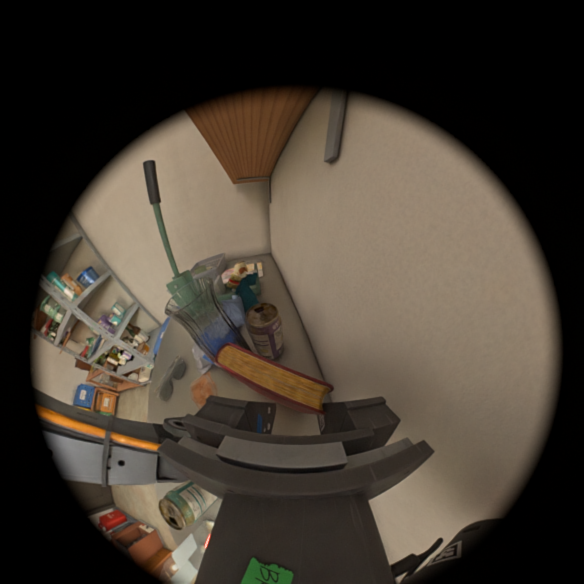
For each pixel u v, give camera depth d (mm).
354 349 141
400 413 77
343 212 70
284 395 89
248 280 269
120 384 635
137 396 707
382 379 100
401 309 66
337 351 187
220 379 245
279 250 406
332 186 55
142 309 478
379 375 104
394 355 82
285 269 390
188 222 274
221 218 349
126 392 667
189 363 255
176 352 266
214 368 256
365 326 112
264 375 95
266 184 251
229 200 275
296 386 93
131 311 369
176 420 100
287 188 135
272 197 264
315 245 150
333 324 179
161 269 396
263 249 630
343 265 112
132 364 504
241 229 457
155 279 416
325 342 225
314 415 223
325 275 157
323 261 148
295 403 84
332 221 91
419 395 58
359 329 123
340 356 180
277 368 99
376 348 103
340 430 54
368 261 78
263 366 99
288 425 211
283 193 165
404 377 73
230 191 231
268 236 554
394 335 79
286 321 336
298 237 196
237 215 370
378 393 108
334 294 152
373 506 85
